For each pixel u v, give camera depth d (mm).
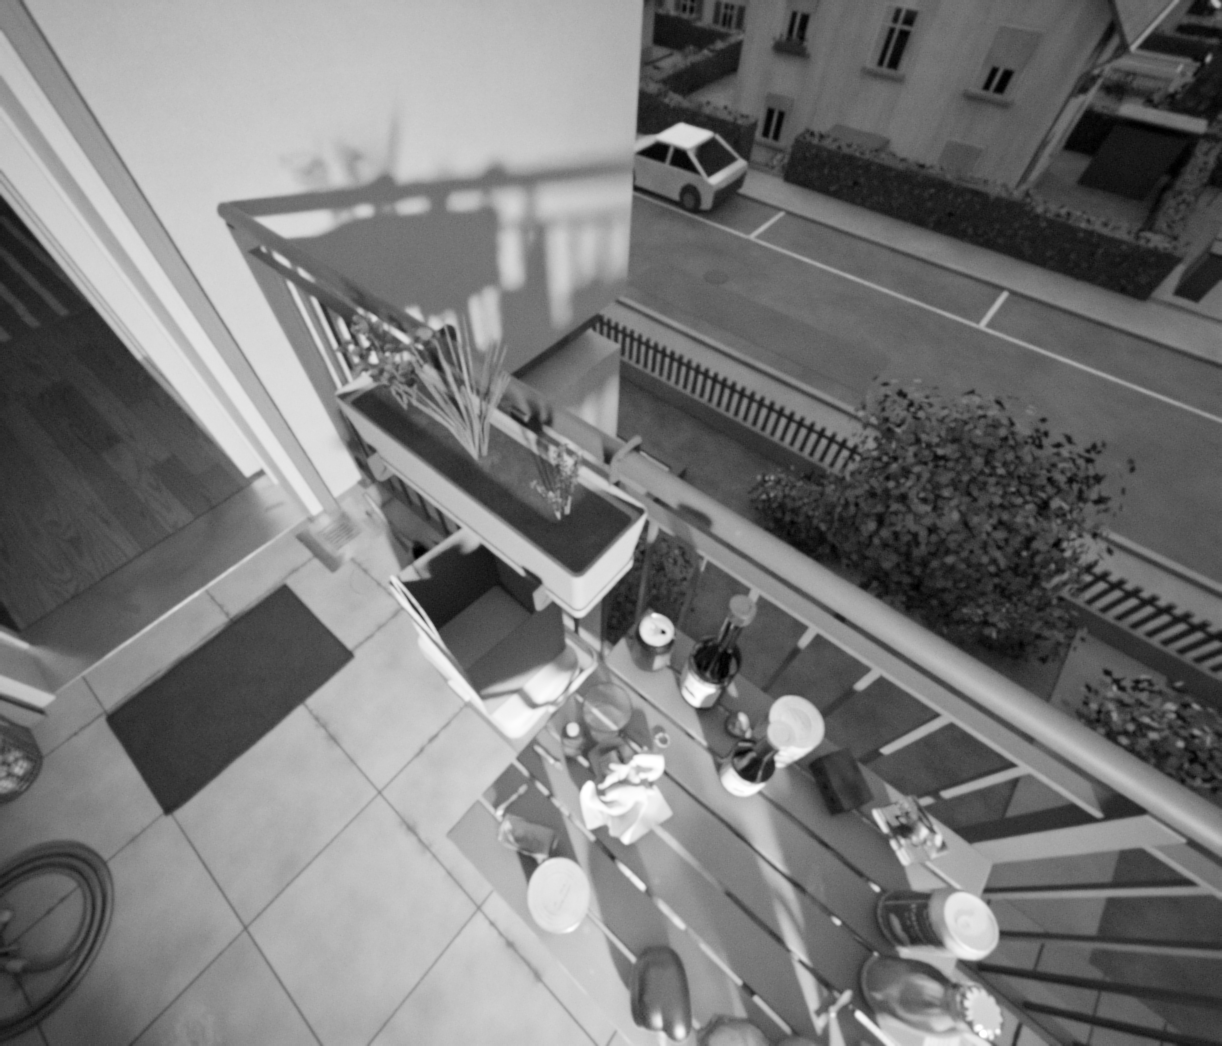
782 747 644
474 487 887
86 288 2066
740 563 836
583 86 1914
